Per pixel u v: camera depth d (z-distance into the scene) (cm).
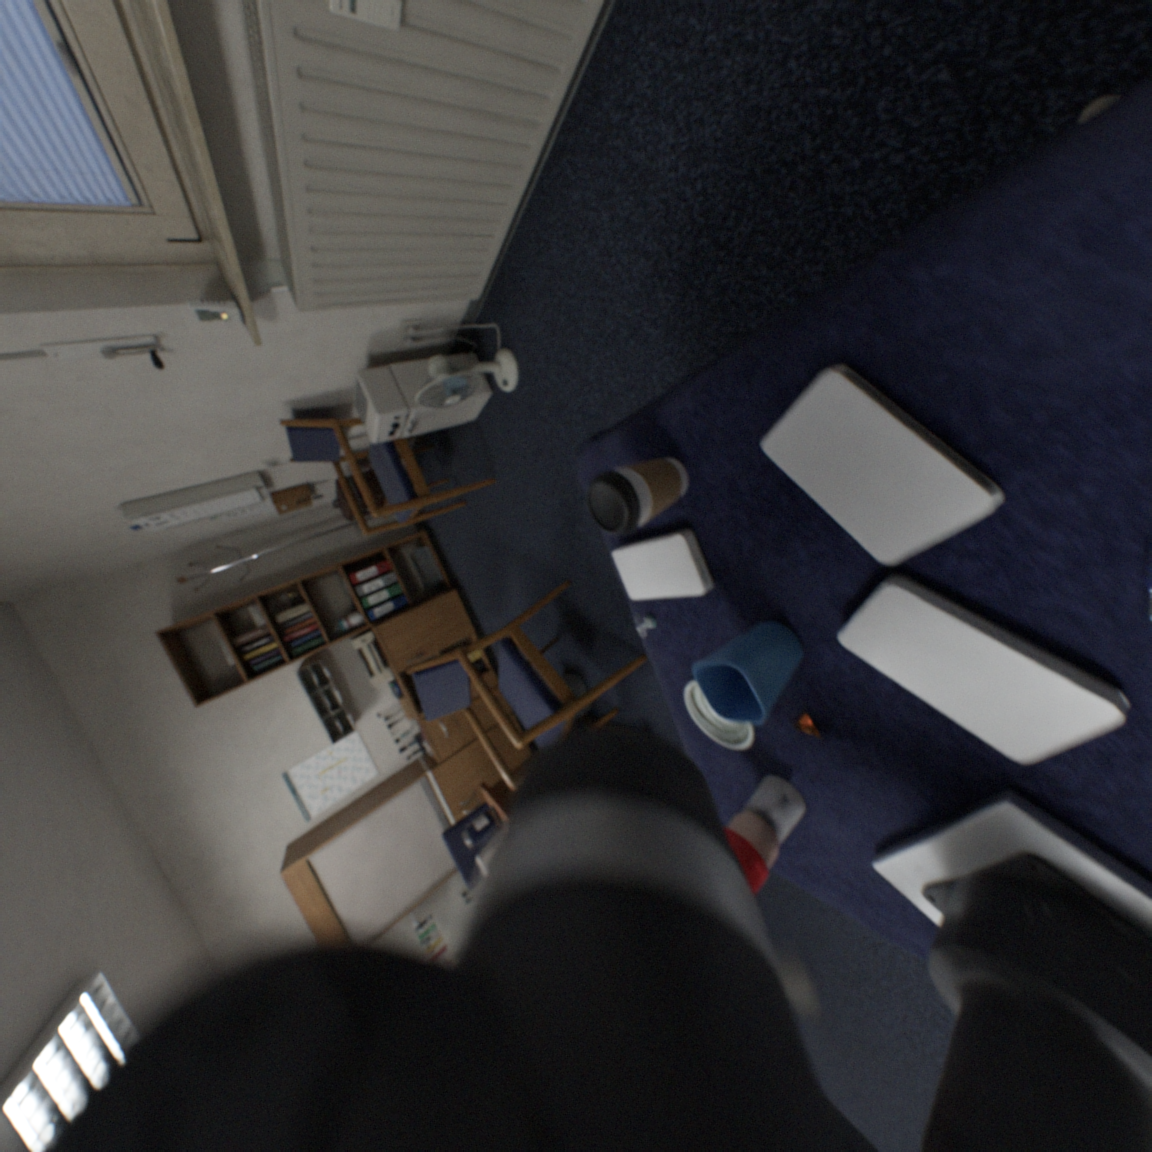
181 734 278.4
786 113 72.4
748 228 83.7
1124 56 47.6
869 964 139.5
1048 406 22.2
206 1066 5.1
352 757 324.7
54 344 105.8
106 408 134.6
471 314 170.8
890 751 37.3
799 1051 6.7
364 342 159.7
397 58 71.2
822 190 72.6
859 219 70.4
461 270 126.5
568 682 231.1
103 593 269.5
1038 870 29.3
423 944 309.7
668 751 14.5
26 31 64.9
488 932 8.0
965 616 27.8
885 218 67.9
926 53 58.3
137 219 94.9
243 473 219.6
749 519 39.4
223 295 116.2
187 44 67.6
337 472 228.5
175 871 267.6
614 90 93.9
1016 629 27.0
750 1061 5.9
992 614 27.7
